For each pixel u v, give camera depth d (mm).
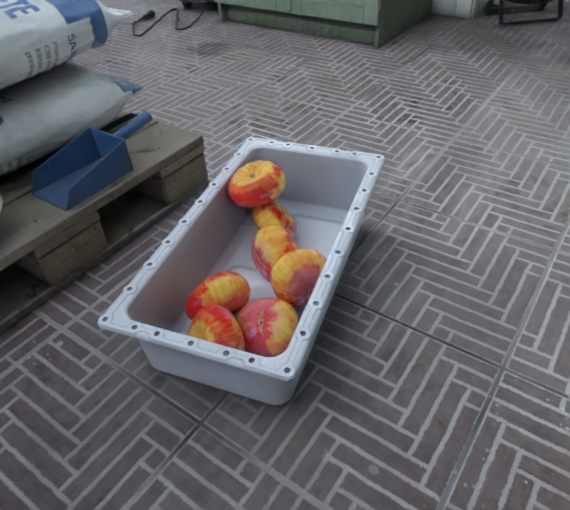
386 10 1894
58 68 1105
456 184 1209
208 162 1350
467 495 656
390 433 728
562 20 2097
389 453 705
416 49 1924
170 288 856
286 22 2168
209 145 1423
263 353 795
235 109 1597
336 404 769
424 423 737
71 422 769
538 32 2000
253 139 1089
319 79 1748
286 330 806
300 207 1135
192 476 694
